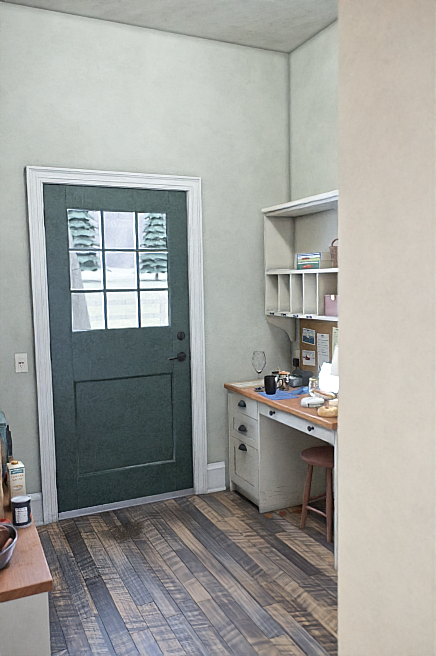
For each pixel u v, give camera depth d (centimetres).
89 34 333.9
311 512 352.3
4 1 312.5
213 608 251.2
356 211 135.7
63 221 335.9
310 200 332.7
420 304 118.6
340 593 150.4
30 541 219.1
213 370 385.2
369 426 135.8
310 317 342.8
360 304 136.3
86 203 340.9
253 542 313.5
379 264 129.3
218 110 372.5
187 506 365.3
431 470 118.4
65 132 332.3
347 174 138.0
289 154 397.9
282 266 394.6
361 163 133.1
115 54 341.2
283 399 329.0
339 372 145.4
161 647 225.1
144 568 287.3
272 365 405.0
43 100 325.8
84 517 351.2
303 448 362.6
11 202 322.5
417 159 117.1
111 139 344.0
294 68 386.4
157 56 352.3
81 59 333.0
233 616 244.9
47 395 337.6
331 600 255.7
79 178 336.0
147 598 260.1
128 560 296.0
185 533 326.3
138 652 222.9
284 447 356.3
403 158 120.7
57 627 239.5
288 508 359.2
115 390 358.5
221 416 390.5
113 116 343.5
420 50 114.8
